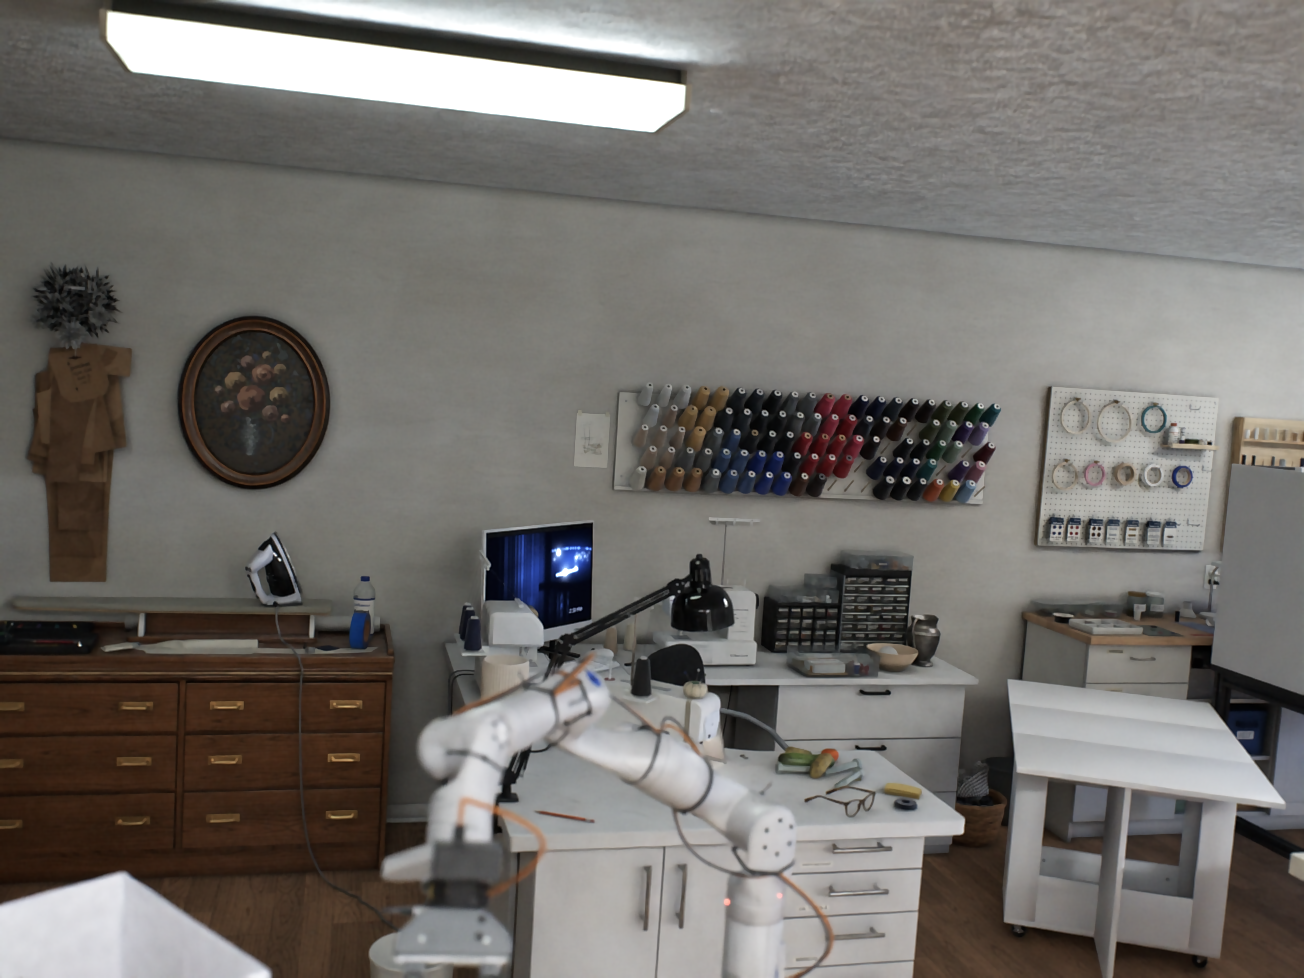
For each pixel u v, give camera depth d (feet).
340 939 12.621
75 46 9.483
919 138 10.905
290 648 14.222
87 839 13.504
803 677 15.215
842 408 16.604
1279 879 15.893
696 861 10.117
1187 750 12.980
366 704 14.119
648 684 11.172
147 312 14.607
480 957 4.090
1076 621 17.036
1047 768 12.023
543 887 9.808
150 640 14.096
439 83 8.583
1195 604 18.746
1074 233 16.288
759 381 16.618
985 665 17.942
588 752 5.599
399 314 15.340
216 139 13.239
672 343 16.259
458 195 15.370
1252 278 18.401
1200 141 10.314
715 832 9.849
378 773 14.236
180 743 13.678
